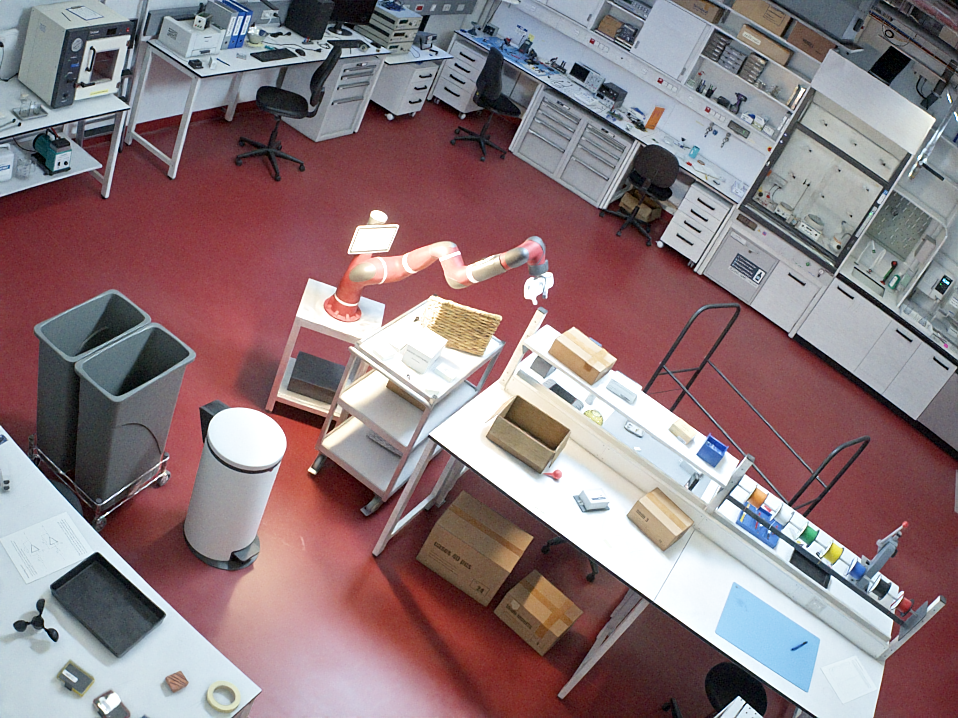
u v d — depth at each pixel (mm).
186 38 5764
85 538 2789
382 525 4470
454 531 4222
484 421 3991
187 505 4031
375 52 7463
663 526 3744
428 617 4117
